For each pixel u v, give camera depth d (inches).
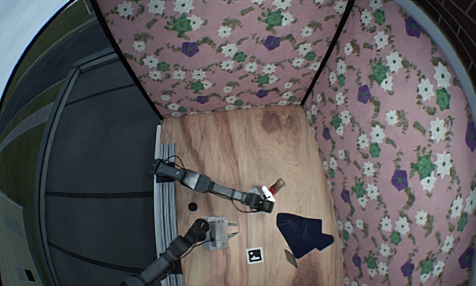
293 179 40.12
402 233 15.63
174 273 29.36
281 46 29.75
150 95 37.30
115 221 62.33
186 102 42.21
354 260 26.55
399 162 17.97
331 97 34.14
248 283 29.95
